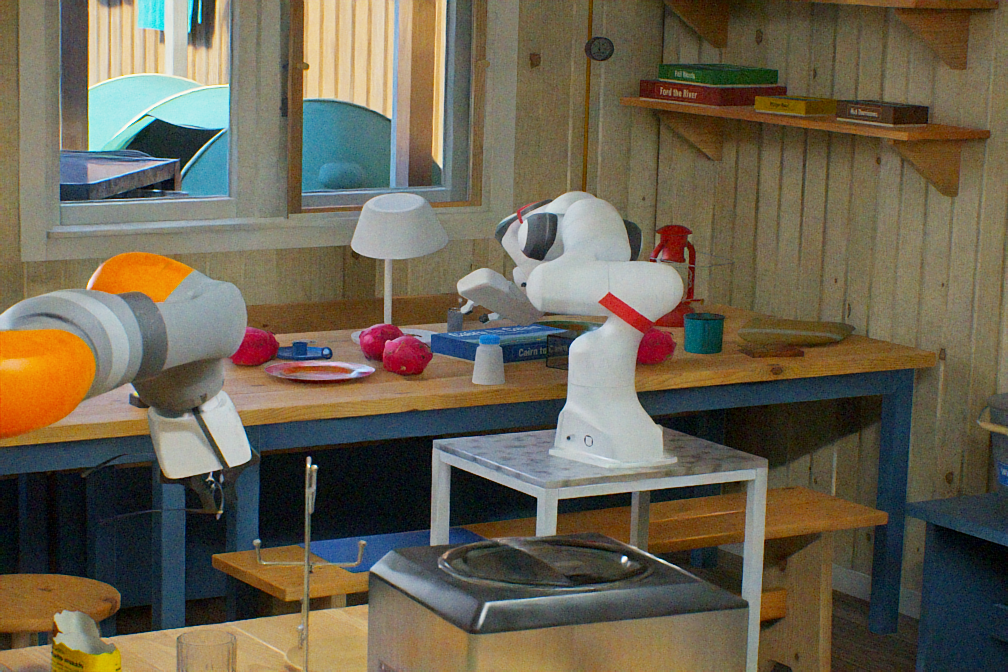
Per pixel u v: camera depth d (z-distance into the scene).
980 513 5.147
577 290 4.410
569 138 6.414
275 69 6.028
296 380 5.068
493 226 6.341
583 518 5.110
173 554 4.808
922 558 5.832
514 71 6.283
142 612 5.774
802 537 5.234
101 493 5.435
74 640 2.899
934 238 5.701
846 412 6.013
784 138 6.127
